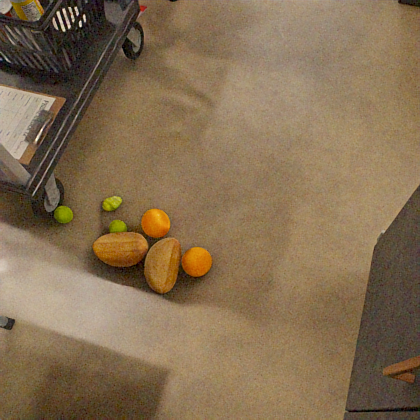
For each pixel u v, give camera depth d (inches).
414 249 28.14
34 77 48.81
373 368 30.73
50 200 47.49
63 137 44.92
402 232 32.58
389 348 27.98
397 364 20.30
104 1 53.70
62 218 48.00
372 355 32.00
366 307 38.77
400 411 23.04
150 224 45.84
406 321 25.84
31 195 42.42
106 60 49.29
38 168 42.28
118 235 45.69
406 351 24.39
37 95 47.43
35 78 48.74
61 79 48.54
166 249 43.98
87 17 47.86
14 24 39.77
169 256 44.05
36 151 44.53
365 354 34.36
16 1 47.53
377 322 33.12
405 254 30.06
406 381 21.88
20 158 44.07
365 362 33.66
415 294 25.45
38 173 42.37
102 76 49.32
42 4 53.06
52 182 47.00
